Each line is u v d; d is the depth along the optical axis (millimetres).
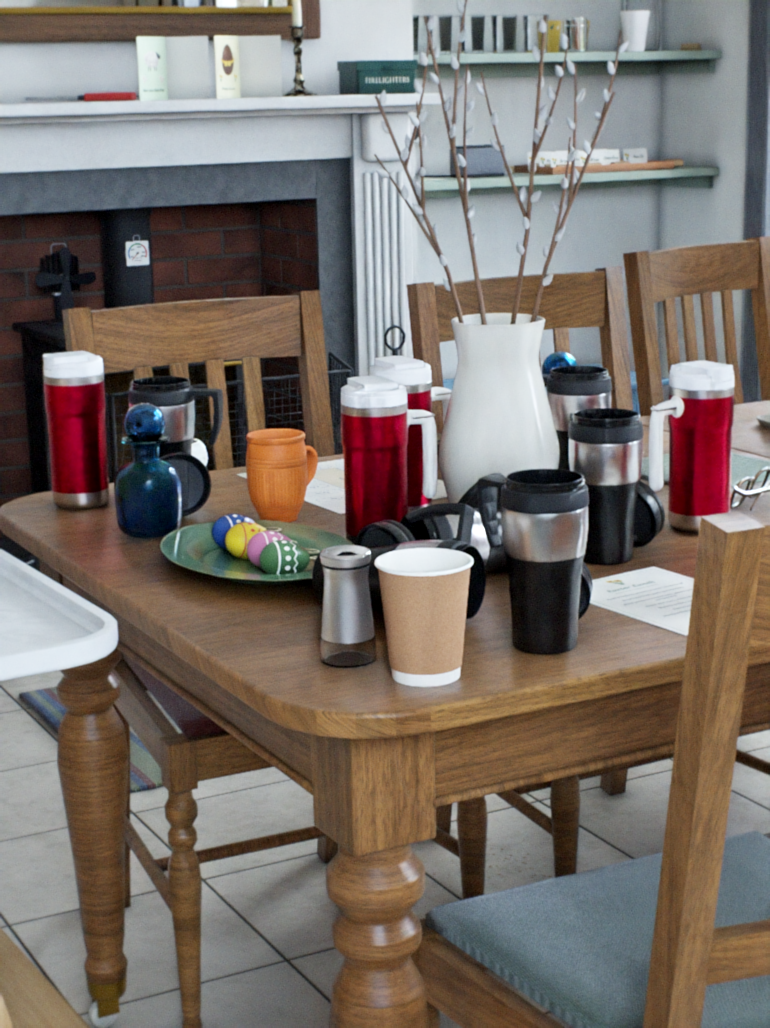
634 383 5347
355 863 1708
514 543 1727
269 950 2810
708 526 1374
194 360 2888
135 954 2807
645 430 2836
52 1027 1959
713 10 5419
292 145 4681
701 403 2150
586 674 1689
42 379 4678
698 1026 1529
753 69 5266
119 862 2519
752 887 1902
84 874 2508
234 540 2086
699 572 1392
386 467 2097
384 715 1599
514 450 2121
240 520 2135
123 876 2536
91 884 2509
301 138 4689
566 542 1716
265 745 1839
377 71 4613
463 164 2165
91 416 2361
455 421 2147
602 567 2054
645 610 1882
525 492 1711
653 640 1786
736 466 2545
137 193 4528
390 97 4611
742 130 5373
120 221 4685
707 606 1388
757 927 1535
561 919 1839
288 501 2273
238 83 4535
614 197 5689
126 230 4691
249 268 5112
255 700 1675
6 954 2126
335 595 1711
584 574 1799
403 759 1679
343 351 4885
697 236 5625
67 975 2745
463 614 1666
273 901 2977
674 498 2198
